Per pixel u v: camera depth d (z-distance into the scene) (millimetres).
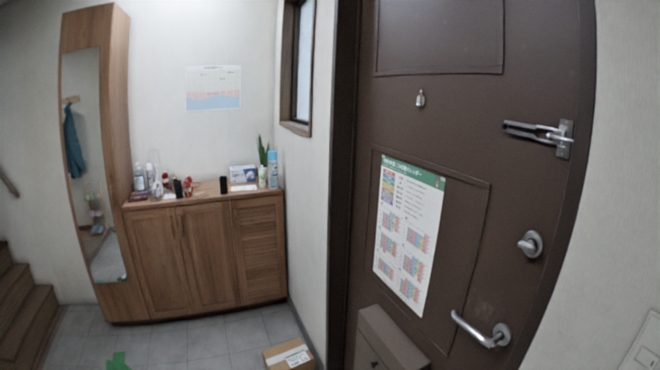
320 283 1310
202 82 1674
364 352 957
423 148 742
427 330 761
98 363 1064
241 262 1739
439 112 673
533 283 451
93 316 1401
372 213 1017
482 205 568
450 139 648
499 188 528
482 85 541
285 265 1906
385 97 883
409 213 817
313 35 1132
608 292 241
